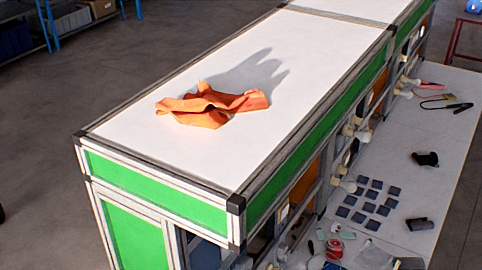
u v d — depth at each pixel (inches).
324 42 58.47
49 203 134.98
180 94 47.81
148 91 48.30
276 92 48.03
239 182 36.38
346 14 66.68
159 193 39.93
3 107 179.95
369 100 94.36
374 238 84.55
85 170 44.24
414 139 110.14
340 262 79.13
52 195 137.83
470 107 121.52
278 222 67.90
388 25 63.09
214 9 268.50
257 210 39.13
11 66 209.77
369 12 67.36
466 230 125.19
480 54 217.52
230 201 34.55
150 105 46.05
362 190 94.90
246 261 58.69
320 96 47.31
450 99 124.53
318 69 52.30
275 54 55.60
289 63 53.58
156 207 40.57
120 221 47.14
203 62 53.92
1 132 165.60
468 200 134.96
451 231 124.97
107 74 202.09
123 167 40.86
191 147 40.22
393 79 109.95
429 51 220.13
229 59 54.53
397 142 109.17
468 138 110.36
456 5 274.13
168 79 50.45
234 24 249.00
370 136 82.90
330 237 84.86
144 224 44.71
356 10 68.05
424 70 139.78
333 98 46.94
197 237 46.31
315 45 57.72
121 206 43.95
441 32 239.53
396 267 75.48
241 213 35.15
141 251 48.23
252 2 278.16
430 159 101.61
